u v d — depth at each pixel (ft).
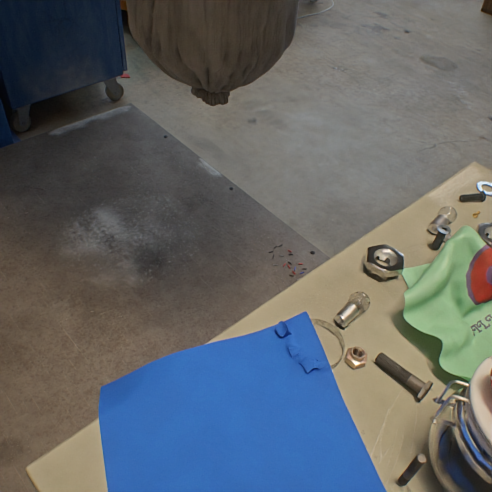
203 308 4.063
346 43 8.456
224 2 3.032
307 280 1.831
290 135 6.408
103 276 4.229
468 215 2.153
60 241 4.477
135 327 3.893
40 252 4.369
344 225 5.278
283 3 3.233
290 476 1.338
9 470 3.091
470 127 6.832
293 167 5.936
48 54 5.599
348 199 5.585
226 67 3.361
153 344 3.797
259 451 1.379
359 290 1.815
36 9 5.219
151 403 1.454
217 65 3.306
